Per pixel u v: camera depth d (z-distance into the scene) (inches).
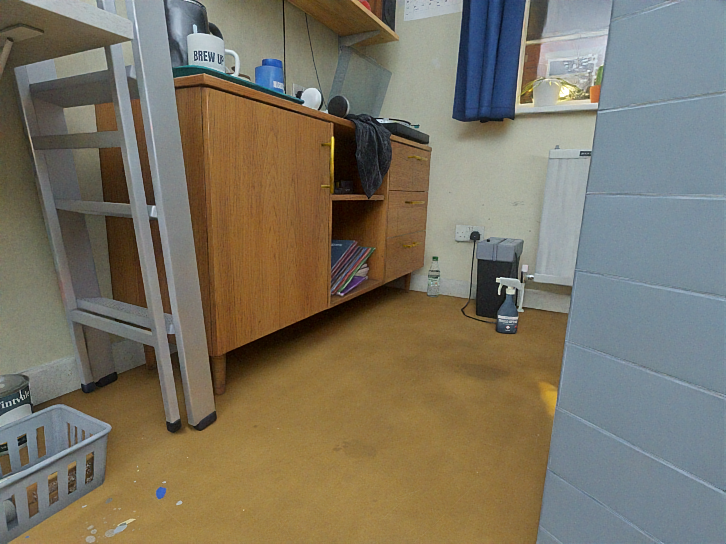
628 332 17.62
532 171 76.18
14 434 29.67
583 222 18.95
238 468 31.85
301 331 62.72
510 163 77.77
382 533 26.22
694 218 15.30
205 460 32.66
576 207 70.08
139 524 26.34
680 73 15.33
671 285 16.11
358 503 28.67
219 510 27.68
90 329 41.84
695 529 16.05
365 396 43.56
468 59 71.70
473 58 71.39
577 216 70.32
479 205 81.80
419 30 81.83
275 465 32.33
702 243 15.15
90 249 40.87
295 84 68.39
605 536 19.20
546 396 44.76
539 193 76.22
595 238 18.53
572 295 19.70
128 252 42.92
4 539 24.48
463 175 82.34
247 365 50.23
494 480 31.39
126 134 28.46
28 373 39.18
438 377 48.56
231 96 36.46
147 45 27.83
